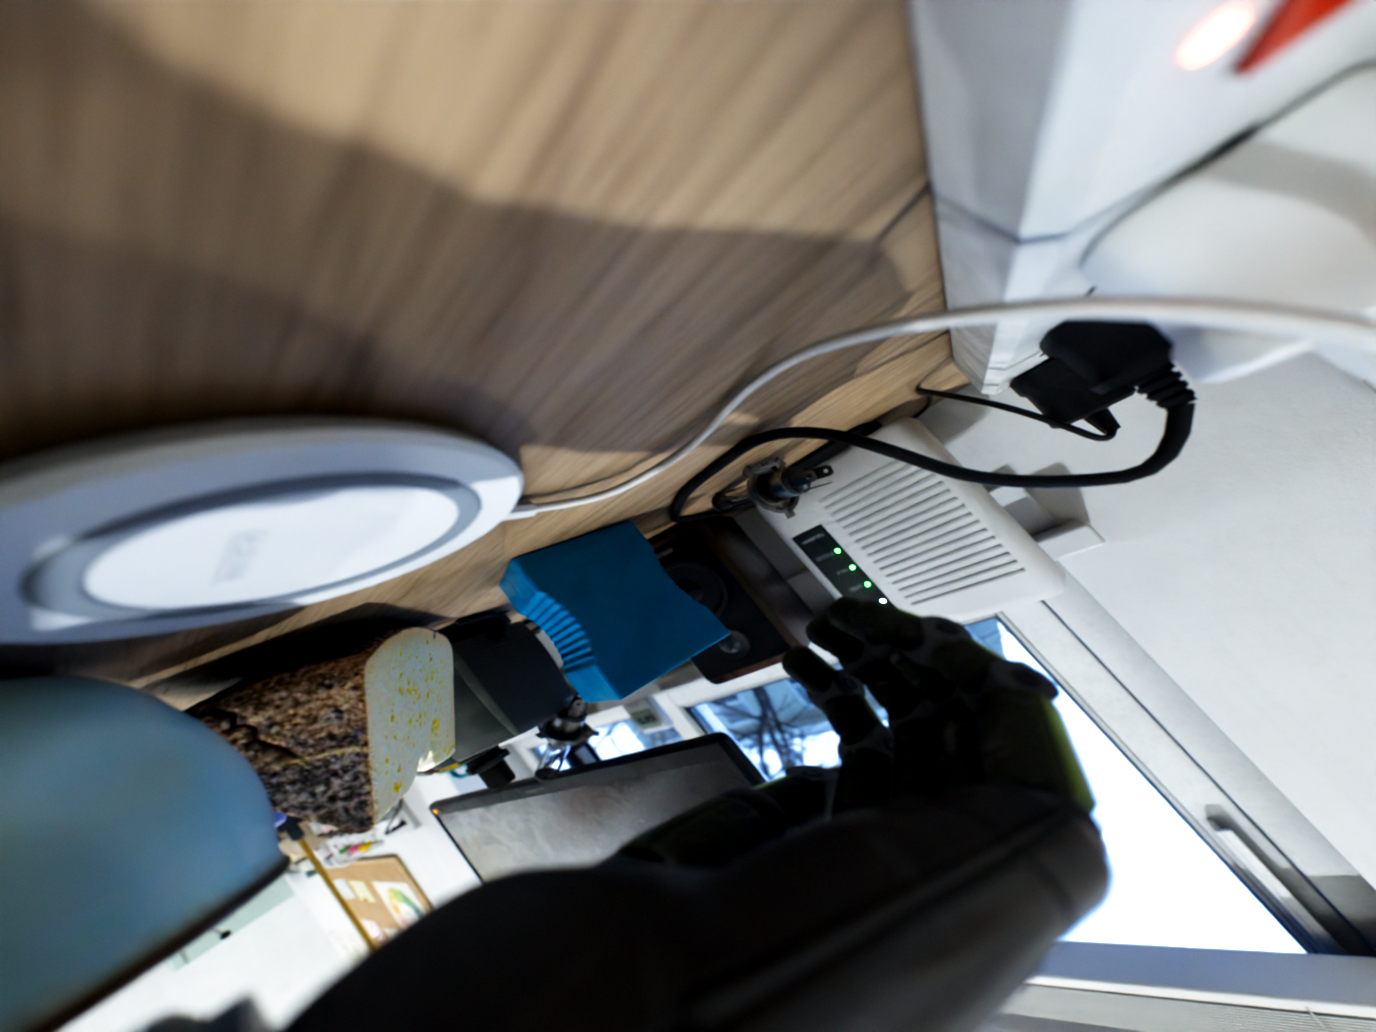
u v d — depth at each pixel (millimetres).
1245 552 336
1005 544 292
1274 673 347
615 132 52
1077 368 149
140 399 57
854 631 138
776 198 74
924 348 202
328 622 181
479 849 565
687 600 248
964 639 110
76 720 94
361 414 77
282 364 61
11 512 54
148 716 105
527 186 54
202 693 194
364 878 1528
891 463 311
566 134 50
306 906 2099
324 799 157
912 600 336
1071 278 95
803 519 361
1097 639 477
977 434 392
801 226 83
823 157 70
